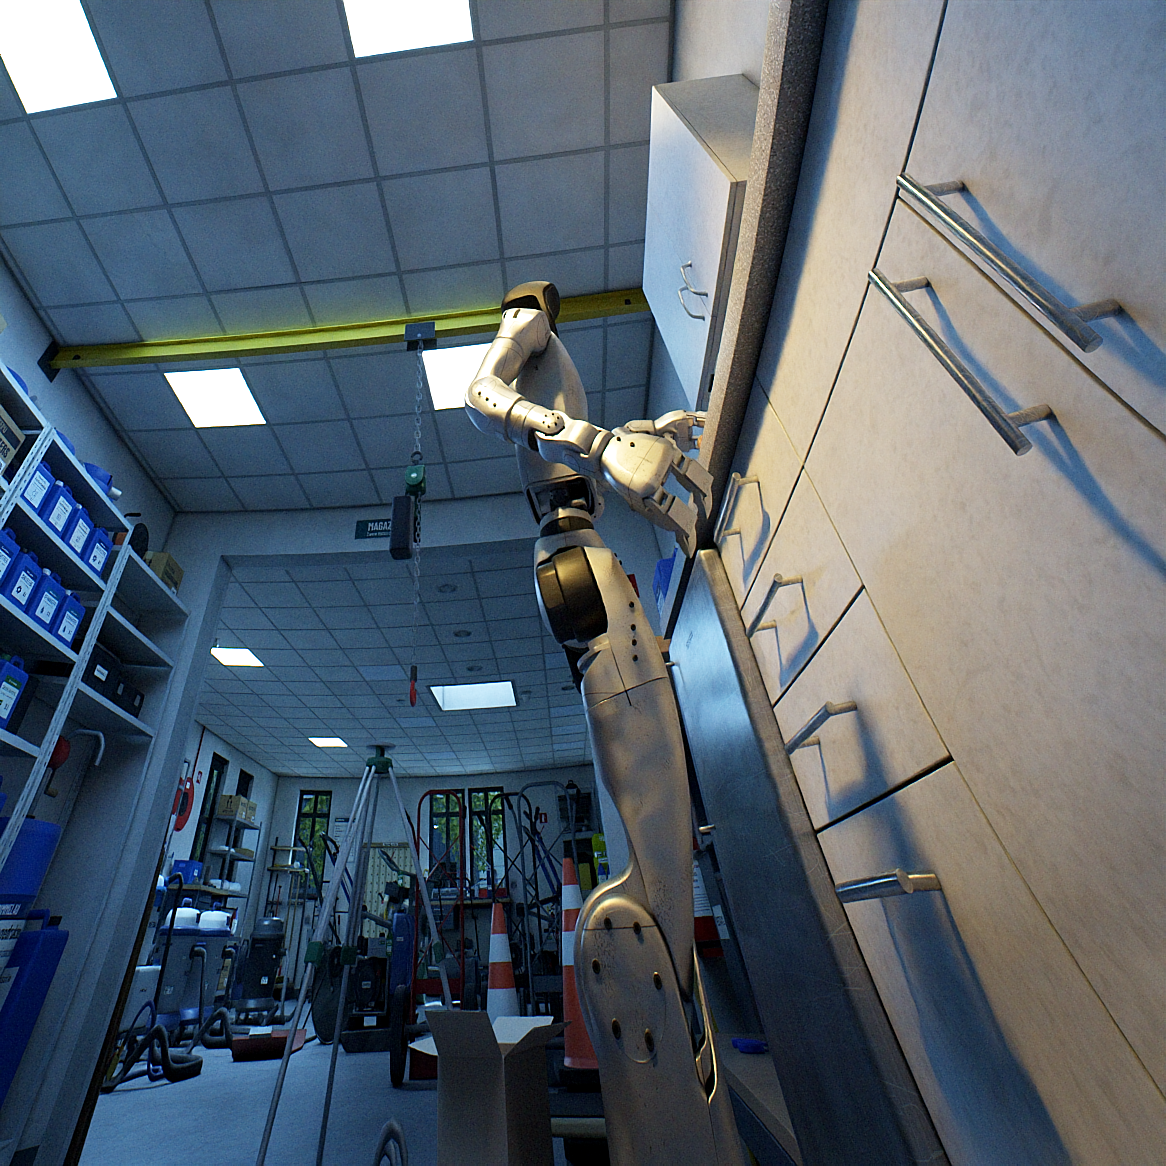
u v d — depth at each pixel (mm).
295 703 6735
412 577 4741
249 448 3767
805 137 577
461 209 2829
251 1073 2899
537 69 2485
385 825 8584
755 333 718
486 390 818
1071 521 279
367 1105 2224
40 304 3112
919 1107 466
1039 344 302
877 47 442
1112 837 272
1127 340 246
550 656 5869
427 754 8249
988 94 332
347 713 6946
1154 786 250
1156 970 270
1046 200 293
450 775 9177
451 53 2444
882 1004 497
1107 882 280
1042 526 298
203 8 2320
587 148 2681
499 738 7739
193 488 4032
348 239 2904
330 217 2837
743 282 685
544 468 831
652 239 2038
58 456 2754
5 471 2555
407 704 6711
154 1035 3008
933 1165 453
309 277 3025
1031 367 309
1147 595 241
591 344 3317
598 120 2611
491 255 2975
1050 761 297
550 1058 2395
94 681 2582
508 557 4585
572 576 614
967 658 359
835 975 513
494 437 3731
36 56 2391
